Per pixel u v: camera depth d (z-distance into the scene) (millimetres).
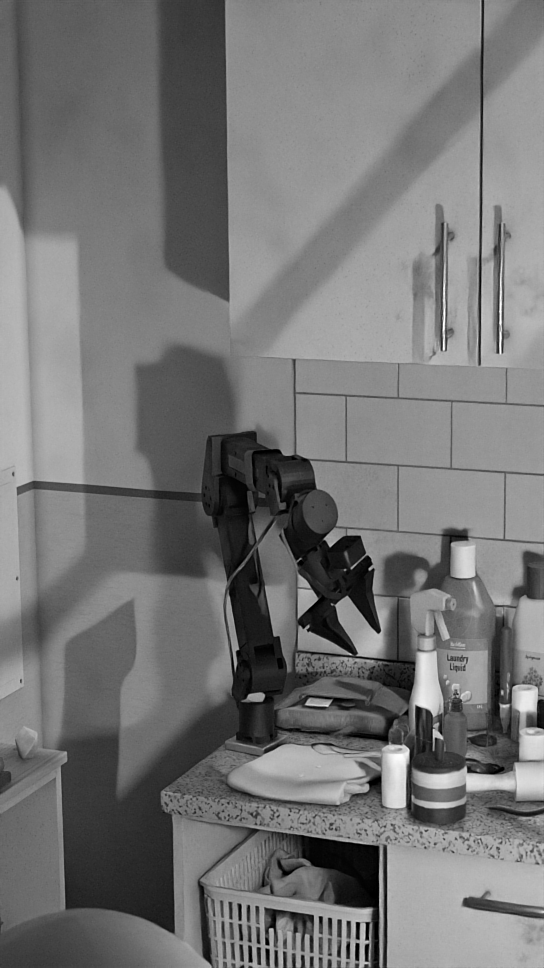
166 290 4076
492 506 3882
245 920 3668
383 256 3565
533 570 3766
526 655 3799
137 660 4264
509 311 3496
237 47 3597
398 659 4022
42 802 3842
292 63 3563
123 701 4297
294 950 3643
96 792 4366
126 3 3992
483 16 3430
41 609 4332
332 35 3525
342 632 3525
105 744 4334
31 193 4153
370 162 3542
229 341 4043
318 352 3647
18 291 4172
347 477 3987
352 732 3839
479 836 3378
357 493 3985
